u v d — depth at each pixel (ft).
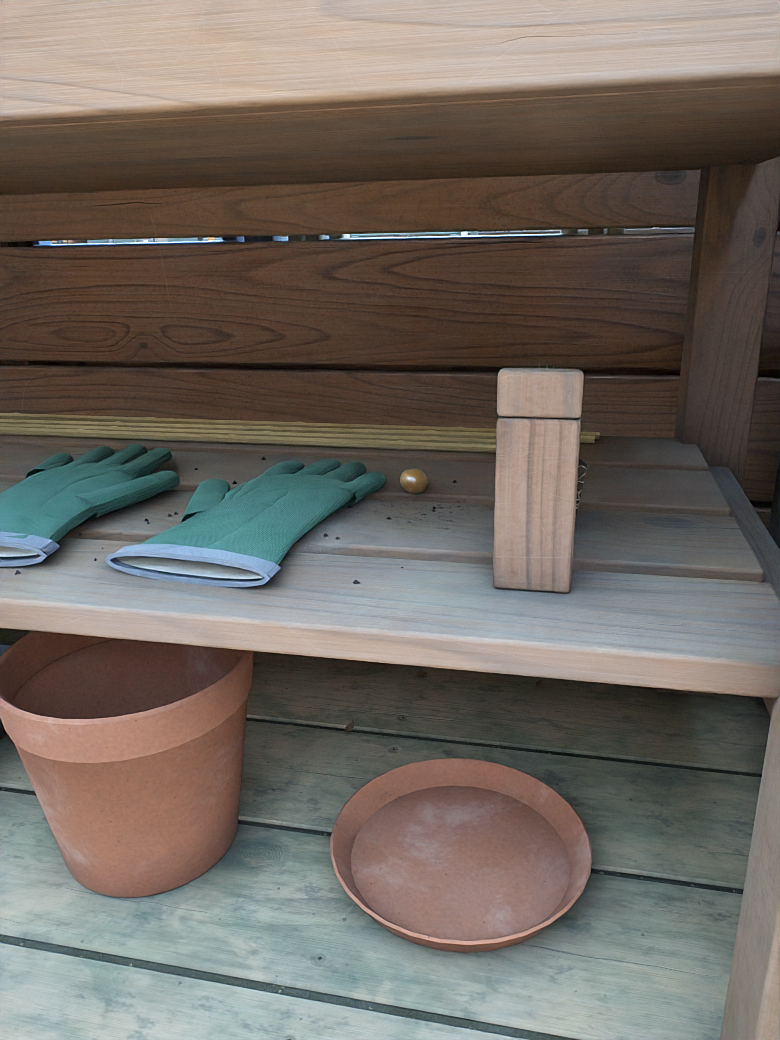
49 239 3.183
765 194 2.233
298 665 3.039
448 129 1.286
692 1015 1.659
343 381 3.114
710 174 2.247
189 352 3.210
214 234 3.031
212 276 3.086
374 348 3.045
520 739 2.570
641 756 2.474
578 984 1.732
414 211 2.851
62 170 1.898
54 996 1.731
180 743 1.811
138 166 1.837
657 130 1.365
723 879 2.003
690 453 2.395
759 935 1.298
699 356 2.410
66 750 1.746
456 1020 1.671
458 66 0.947
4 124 1.118
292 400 3.185
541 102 1.030
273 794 2.343
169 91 1.026
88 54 1.032
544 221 2.771
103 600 1.513
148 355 3.252
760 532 1.955
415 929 1.857
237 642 1.445
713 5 0.875
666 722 2.640
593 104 1.057
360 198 2.875
